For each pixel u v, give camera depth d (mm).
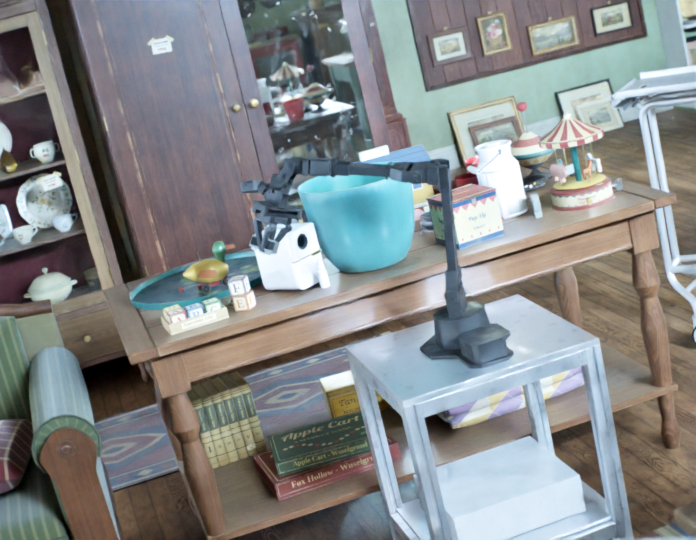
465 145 8154
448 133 8190
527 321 3113
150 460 4470
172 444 3861
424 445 2826
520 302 3268
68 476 3011
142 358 3088
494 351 2881
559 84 8326
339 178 3472
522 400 3653
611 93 8387
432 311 5421
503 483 3103
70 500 3025
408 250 3360
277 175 2984
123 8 4829
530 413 3407
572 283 4088
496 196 3337
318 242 3334
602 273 5395
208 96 4990
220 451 3750
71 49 5384
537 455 3212
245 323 3141
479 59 8121
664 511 3298
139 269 5529
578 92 8349
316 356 5175
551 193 3511
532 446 3272
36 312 3642
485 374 2832
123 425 4888
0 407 3571
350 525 3646
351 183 3481
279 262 3258
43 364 3482
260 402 4798
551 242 3379
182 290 3473
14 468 3157
